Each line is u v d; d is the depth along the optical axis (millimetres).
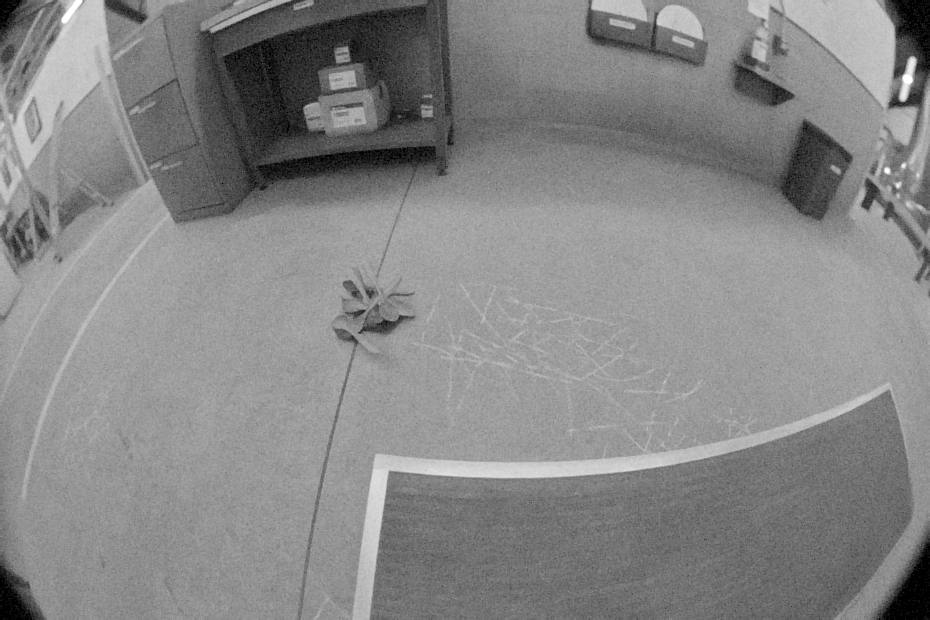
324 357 732
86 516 338
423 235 1024
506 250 961
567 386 662
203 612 301
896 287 767
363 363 720
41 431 445
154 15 497
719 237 1009
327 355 736
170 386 663
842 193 1204
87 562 239
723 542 378
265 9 702
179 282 951
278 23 776
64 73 775
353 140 1250
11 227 1263
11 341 729
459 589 406
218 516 461
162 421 591
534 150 1470
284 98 1376
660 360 684
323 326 794
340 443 594
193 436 576
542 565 426
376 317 778
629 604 347
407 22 1113
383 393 669
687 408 595
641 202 1152
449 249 972
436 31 858
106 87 1134
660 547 410
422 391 671
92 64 901
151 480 480
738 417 556
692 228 1041
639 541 427
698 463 504
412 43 1193
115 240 1294
